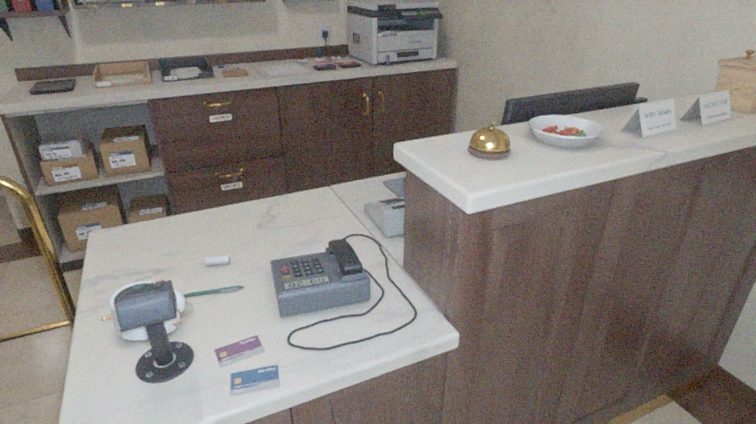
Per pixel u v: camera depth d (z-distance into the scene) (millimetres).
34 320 2136
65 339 2027
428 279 1045
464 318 1005
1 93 2412
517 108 1146
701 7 1585
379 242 1275
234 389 835
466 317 1006
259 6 2742
